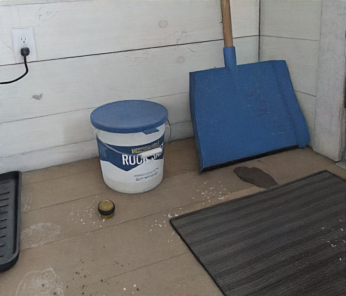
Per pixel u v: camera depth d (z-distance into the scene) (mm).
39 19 965
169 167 988
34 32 967
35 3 953
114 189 882
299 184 834
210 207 768
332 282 546
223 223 710
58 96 1023
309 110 1034
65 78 1020
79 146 1068
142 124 820
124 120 857
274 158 993
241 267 591
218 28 1160
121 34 1052
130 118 868
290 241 644
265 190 817
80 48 1019
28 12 951
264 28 1189
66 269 627
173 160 1031
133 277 596
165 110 904
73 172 1004
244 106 1026
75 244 693
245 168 941
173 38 1112
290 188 820
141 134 813
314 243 634
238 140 988
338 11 877
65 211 810
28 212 818
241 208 757
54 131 1040
